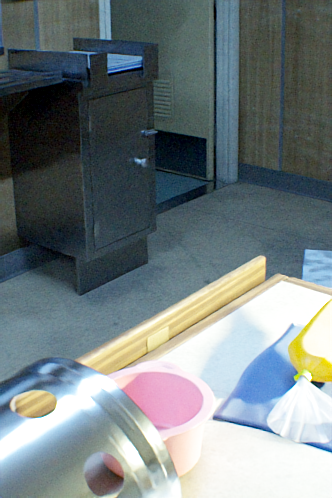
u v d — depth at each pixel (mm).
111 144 2598
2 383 531
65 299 2714
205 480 679
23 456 451
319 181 3682
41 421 478
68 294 2752
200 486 671
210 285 990
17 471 441
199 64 3770
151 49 2570
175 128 4011
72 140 2502
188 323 960
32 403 767
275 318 975
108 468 697
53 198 2664
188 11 3703
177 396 737
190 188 3890
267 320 970
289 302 1016
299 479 676
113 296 2732
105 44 2740
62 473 454
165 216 3505
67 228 2665
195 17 3688
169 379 736
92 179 2567
